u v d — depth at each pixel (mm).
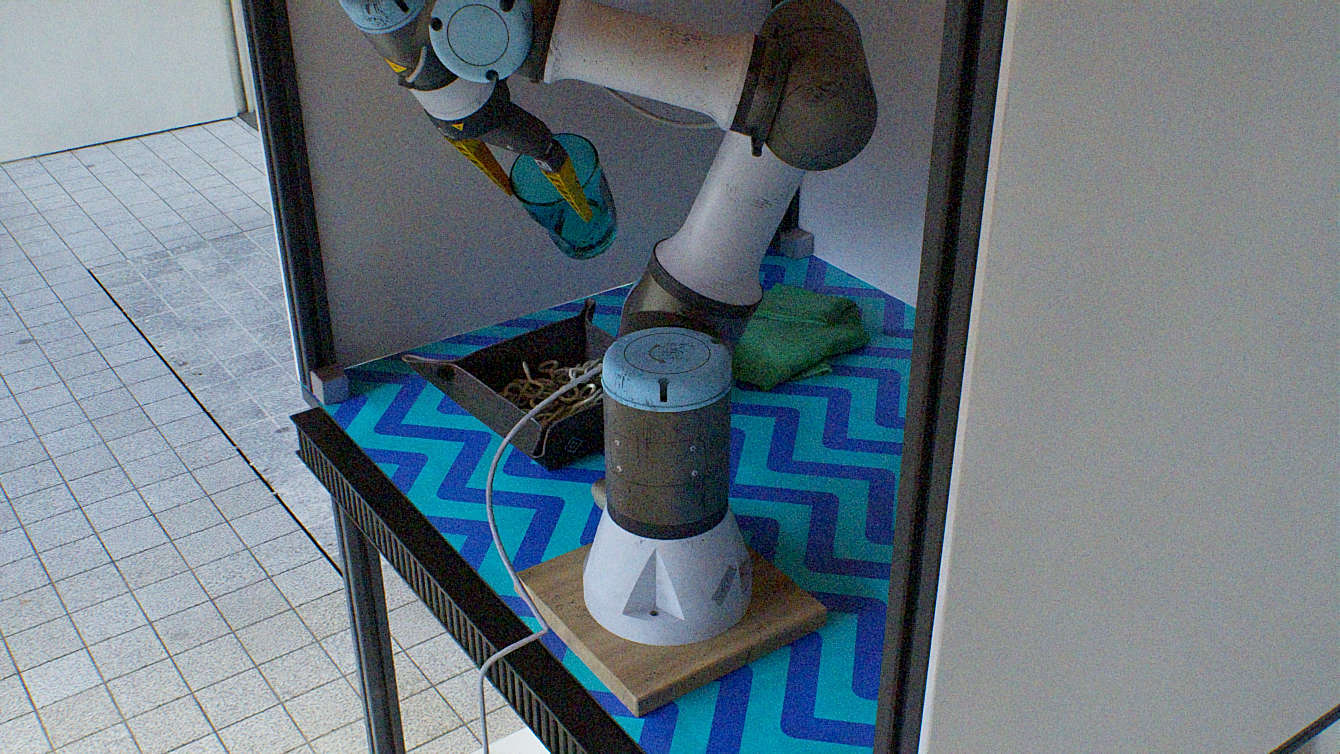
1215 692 814
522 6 811
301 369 1335
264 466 2684
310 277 1286
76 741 2030
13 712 2082
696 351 936
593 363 1327
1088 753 746
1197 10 530
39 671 2163
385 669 1512
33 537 2476
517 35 812
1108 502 647
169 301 3331
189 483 2629
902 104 1419
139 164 4155
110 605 2306
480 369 1314
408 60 960
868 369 1372
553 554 1104
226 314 3267
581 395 1309
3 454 2722
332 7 1216
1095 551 659
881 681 657
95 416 2850
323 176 1277
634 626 976
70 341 3144
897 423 1280
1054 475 609
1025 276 536
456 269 1405
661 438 915
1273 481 742
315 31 1216
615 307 1496
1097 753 753
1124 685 738
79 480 2639
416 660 2183
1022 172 508
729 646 978
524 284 1463
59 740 2030
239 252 3586
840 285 1543
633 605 976
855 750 913
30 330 3193
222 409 2877
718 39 848
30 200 3903
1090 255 556
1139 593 704
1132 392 618
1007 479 588
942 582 596
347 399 1322
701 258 996
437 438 1259
